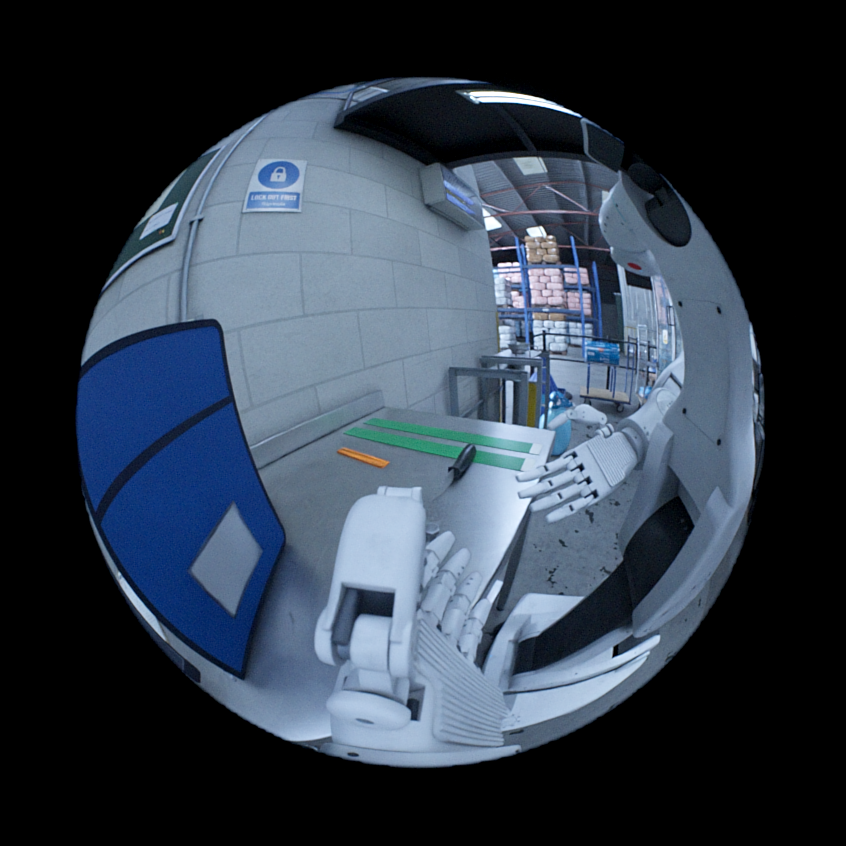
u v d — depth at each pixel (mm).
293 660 137
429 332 1104
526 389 1027
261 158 243
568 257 14260
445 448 558
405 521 53
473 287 1419
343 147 450
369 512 55
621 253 221
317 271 604
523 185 5300
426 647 53
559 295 6940
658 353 1400
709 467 92
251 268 438
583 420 282
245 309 463
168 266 225
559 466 283
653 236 97
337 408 723
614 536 1058
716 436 83
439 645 61
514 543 313
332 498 421
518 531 316
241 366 490
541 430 590
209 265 335
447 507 378
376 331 846
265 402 562
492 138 591
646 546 184
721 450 72
